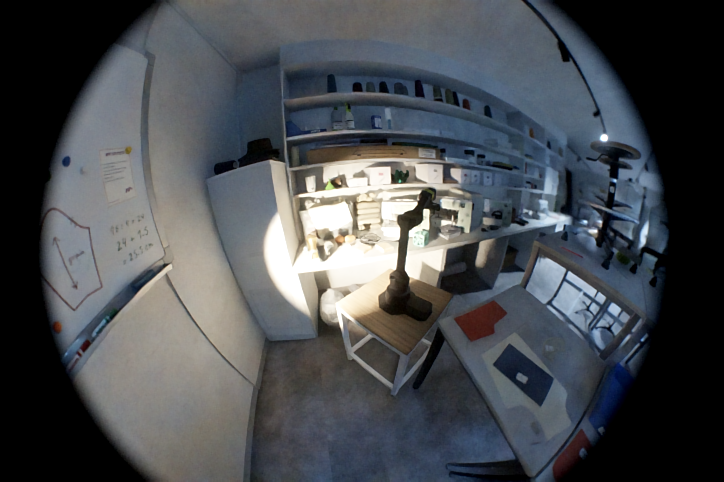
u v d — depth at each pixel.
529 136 1.419
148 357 0.233
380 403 0.820
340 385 0.973
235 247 0.978
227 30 0.338
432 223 1.542
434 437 0.522
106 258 0.153
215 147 0.832
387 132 1.227
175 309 0.464
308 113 1.273
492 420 0.476
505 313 0.536
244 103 1.103
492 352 0.407
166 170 0.438
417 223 0.730
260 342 1.185
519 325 0.457
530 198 2.049
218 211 0.867
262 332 1.279
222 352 0.687
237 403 0.602
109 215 0.165
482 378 0.338
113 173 0.155
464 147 1.598
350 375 1.048
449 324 0.580
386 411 0.759
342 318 0.944
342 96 1.068
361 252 1.192
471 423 0.523
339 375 1.051
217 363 0.618
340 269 1.985
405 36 0.706
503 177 1.826
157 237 0.402
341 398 0.875
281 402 0.815
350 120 1.157
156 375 0.230
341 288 2.049
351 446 0.550
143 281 0.282
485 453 0.297
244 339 0.968
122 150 0.168
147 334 0.271
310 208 1.333
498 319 0.523
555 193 1.794
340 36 0.734
